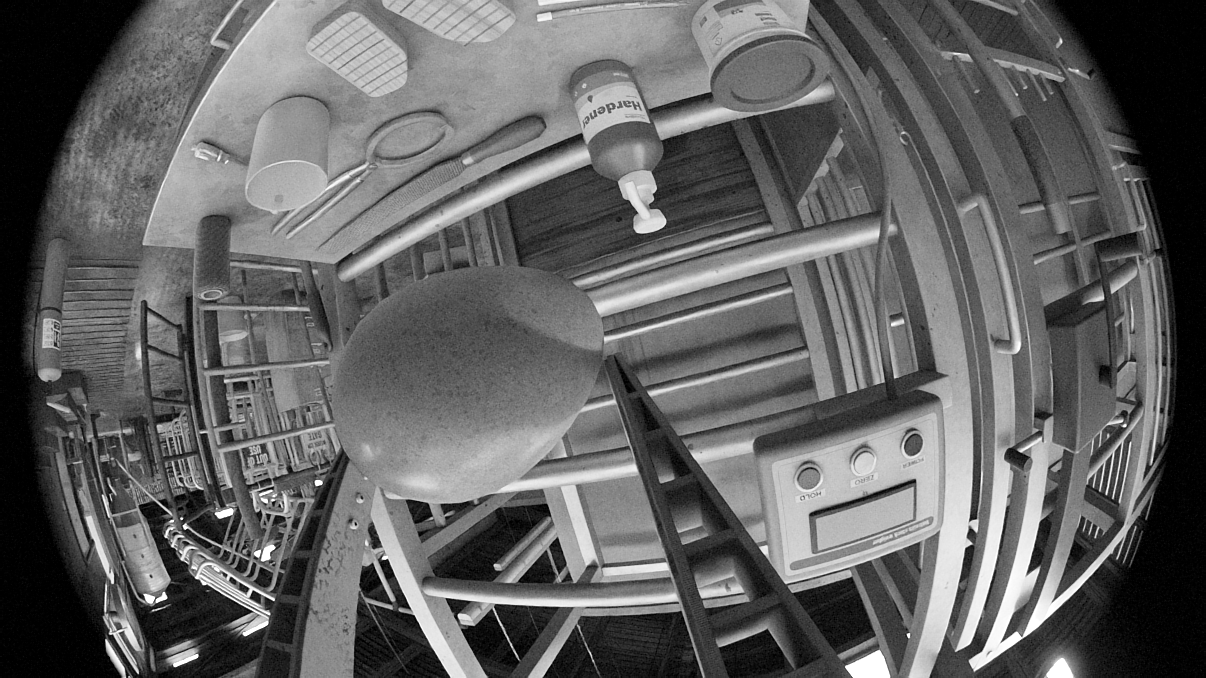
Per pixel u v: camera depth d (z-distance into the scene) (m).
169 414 4.447
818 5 0.441
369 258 0.651
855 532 0.326
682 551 0.057
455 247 2.810
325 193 0.396
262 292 2.193
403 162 0.412
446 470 0.079
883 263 0.370
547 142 0.488
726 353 1.438
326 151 0.272
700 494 0.070
